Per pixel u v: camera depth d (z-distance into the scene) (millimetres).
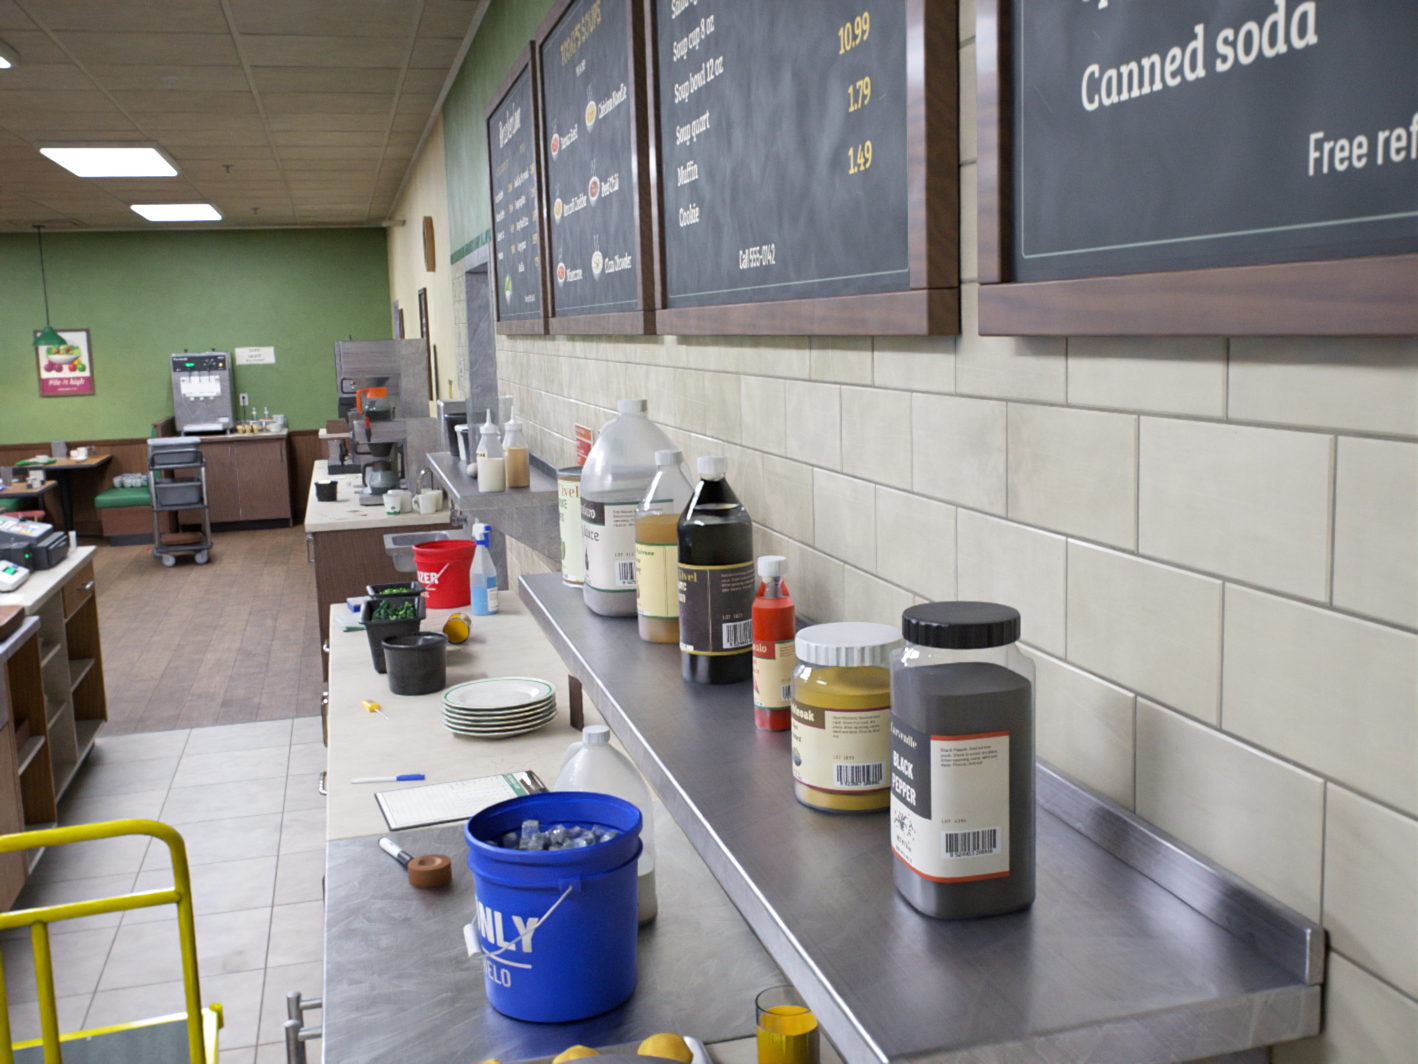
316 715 6676
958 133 1232
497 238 4458
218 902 4506
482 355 5911
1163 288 885
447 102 6173
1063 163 1013
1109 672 1047
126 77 5634
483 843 1811
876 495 1483
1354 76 723
